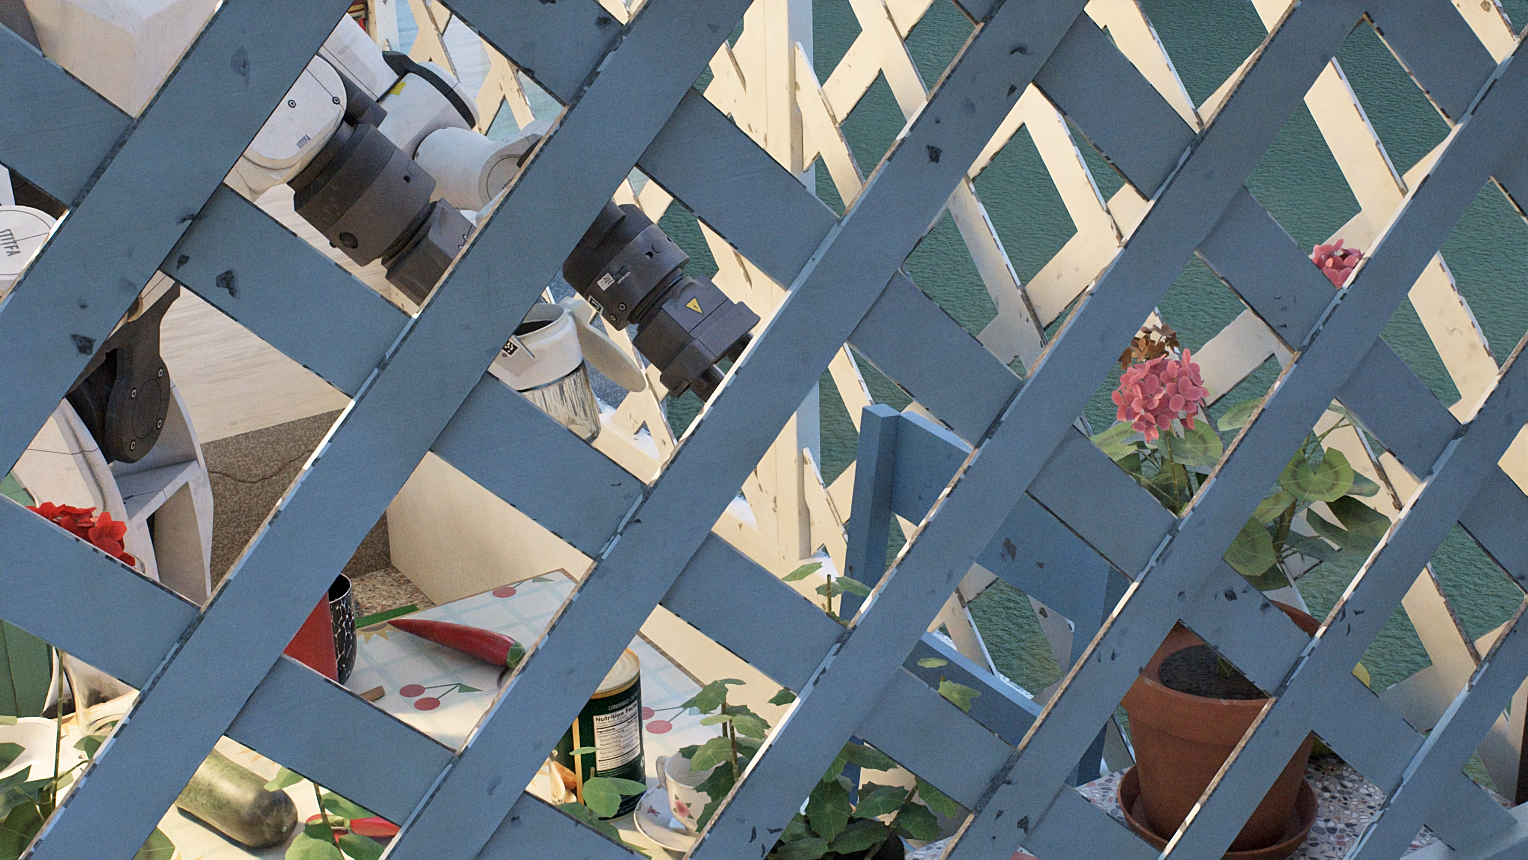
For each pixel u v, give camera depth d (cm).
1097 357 136.9
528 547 346.2
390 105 222.0
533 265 114.9
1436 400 155.5
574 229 115.4
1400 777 167.0
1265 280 143.2
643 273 201.2
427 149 218.9
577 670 124.6
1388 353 151.4
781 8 260.3
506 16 110.5
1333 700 160.3
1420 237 148.2
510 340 184.2
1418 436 155.7
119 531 127.5
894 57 245.8
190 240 105.9
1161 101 133.9
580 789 193.8
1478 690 167.5
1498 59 178.0
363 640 223.8
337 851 140.5
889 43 245.9
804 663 133.9
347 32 221.8
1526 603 167.4
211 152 104.3
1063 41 128.6
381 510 115.0
